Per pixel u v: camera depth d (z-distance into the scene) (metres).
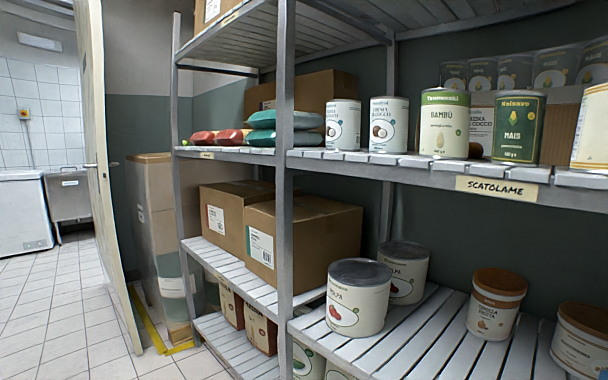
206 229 1.267
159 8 1.853
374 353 0.584
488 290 0.573
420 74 0.859
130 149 1.939
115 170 1.885
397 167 0.433
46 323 1.450
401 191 0.982
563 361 0.487
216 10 0.941
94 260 2.382
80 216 2.743
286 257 0.678
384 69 0.953
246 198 1.025
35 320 1.470
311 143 0.863
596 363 0.446
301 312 0.950
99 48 0.972
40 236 2.419
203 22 1.025
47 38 2.646
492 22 0.637
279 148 0.629
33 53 2.594
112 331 1.449
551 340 0.568
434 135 0.428
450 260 0.873
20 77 2.556
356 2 0.657
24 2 2.502
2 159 2.562
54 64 2.723
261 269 0.930
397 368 0.532
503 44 0.658
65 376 1.110
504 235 0.735
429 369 0.519
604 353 0.436
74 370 1.144
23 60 2.550
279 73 0.596
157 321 1.609
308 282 0.859
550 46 0.584
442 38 0.779
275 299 0.817
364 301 0.616
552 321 0.651
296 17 0.768
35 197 2.350
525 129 0.339
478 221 0.792
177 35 1.093
